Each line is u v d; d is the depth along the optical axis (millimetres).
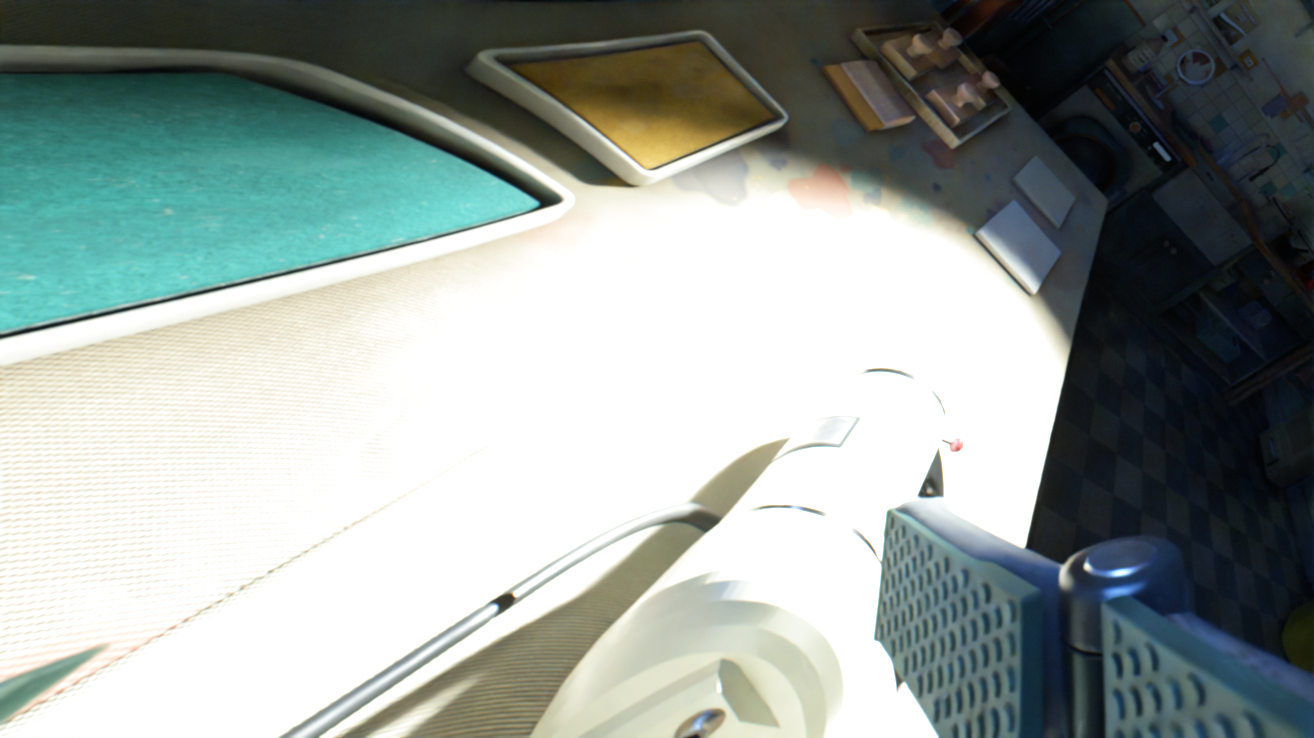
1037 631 50
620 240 235
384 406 160
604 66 267
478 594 153
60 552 136
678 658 127
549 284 200
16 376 143
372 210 173
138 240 152
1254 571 1807
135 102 165
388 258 167
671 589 137
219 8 190
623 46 285
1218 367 2693
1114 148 2047
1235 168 2852
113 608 135
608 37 288
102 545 137
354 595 145
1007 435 412
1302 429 2567
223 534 142
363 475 153
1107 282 2381
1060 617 53
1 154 153
